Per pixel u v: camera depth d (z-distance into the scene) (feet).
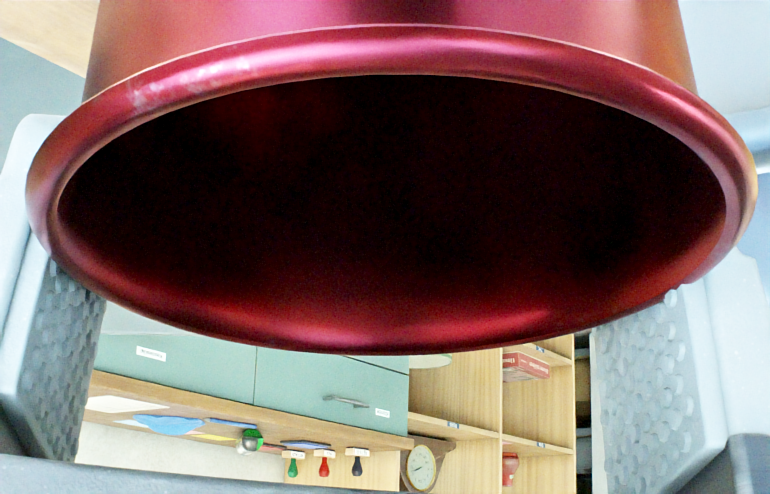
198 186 0.489
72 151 0.302
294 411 7.023
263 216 0.514
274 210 0.519
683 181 0.401
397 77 0.569
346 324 0.512
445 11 0.277
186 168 0.485
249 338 0.494
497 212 0.519
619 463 0.476
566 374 11.676
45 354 0.396
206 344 6.392
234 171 0.511
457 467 10.059
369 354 0.515
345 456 8.605
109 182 0.418
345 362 7.627
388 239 0.530
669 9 0.342
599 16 0.298
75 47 1.588
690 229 0.398
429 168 0.543
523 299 0.496
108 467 0.320
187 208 0.480
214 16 0.292
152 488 0.316
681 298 0.418
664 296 0.434
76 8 1.468
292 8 0.281
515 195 0.516
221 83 0.267
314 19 0.278
